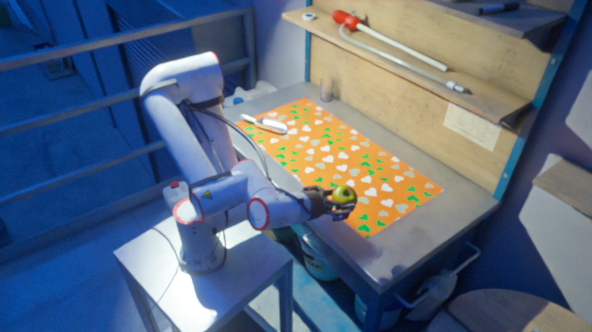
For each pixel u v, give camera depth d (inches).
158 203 102.45
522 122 49.43
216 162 49.24
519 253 58.51
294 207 38.31
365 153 64.00
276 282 84.55
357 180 59.05
